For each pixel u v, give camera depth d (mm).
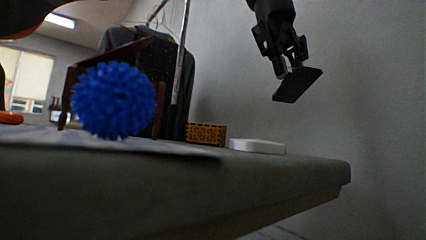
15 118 292
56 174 88
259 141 312
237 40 1074
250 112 914
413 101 487
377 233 501
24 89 5433
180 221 129
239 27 1079
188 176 134
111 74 162
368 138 547
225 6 1221
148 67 979
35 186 84
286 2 419
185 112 1170
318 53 700
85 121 162
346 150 584
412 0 519
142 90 172
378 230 501
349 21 635
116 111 161
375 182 520
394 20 543
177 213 127
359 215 536
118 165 107
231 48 1105
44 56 5650
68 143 100
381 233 495
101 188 98
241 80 998
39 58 5625
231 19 1149
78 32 5263
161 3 1088
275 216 250
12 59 5340
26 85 5458
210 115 1164
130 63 972
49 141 99
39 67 5615
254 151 307
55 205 87
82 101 163
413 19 512
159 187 119
